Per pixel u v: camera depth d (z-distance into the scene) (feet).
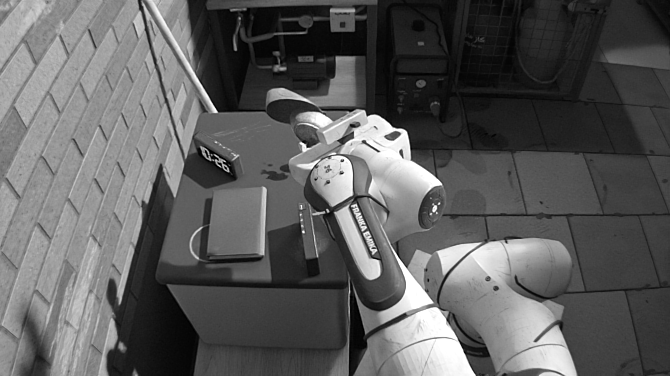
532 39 8.293
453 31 7.943
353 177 2.316
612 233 7.125
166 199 5.484
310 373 4.781
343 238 2.167
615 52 9.924
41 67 2.989
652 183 7.681
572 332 6.213
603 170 7.881
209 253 3.908
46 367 3.012
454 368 1.832
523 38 8.475
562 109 8.792
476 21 7.740
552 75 8.747
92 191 3.814
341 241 2.168
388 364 1.919
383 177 2.618
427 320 1.972
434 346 1.887
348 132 2.917
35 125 2.967
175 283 3.928
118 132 4.255
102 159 3.982
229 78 7.605
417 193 2.468
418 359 1.855
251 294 4.044
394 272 2.017
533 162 8.022
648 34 10.444
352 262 2.094
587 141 8.294
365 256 2.089
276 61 7.936
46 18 2.977
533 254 2.590
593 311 6.372
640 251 6.900
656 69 9.607
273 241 4.057
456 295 2.544
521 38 8.533
